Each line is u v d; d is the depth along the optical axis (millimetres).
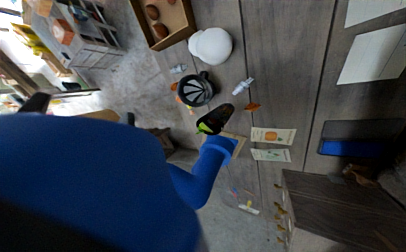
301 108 275
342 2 171
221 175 621
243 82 274
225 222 797
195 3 245
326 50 208
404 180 240
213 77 323
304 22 197
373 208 251
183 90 318
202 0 237
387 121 223
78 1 976
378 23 169
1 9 1311
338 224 238
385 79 196
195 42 247
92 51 1126
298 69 236
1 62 1278
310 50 214
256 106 289
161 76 1319
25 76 1424
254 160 447
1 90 2307
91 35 1017
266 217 685
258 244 657
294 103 275
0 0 1799
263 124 341
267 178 476
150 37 317
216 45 217
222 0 225
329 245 231
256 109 298
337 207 266
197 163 317
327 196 293
